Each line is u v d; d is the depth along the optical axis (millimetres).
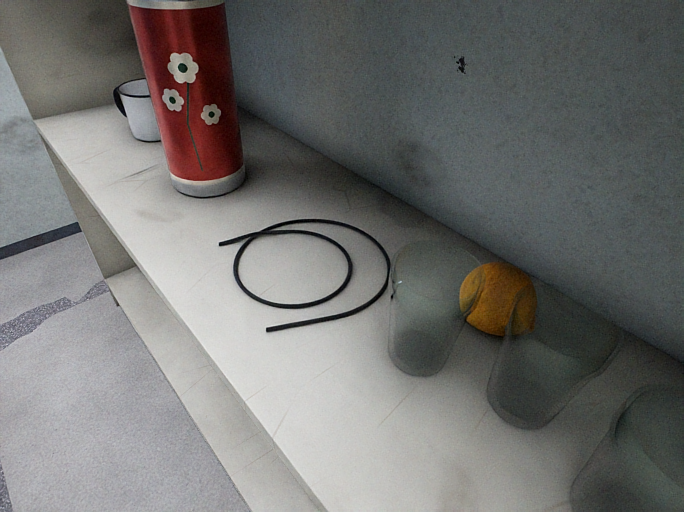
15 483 741
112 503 724
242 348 384
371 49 526
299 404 343
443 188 530
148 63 469
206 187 564
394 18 481
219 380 809
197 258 478
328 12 556
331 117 640
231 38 765
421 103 502
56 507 715
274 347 386
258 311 420
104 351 967
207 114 504
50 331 1004
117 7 751
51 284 1125
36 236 1224
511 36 391
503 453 319
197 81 477
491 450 320
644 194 361
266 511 637
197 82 478
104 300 1089
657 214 360
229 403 773
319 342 393
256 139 727
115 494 735
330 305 430
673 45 306
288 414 336
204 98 492
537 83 391
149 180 606
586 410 350
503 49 402
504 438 328
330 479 299
